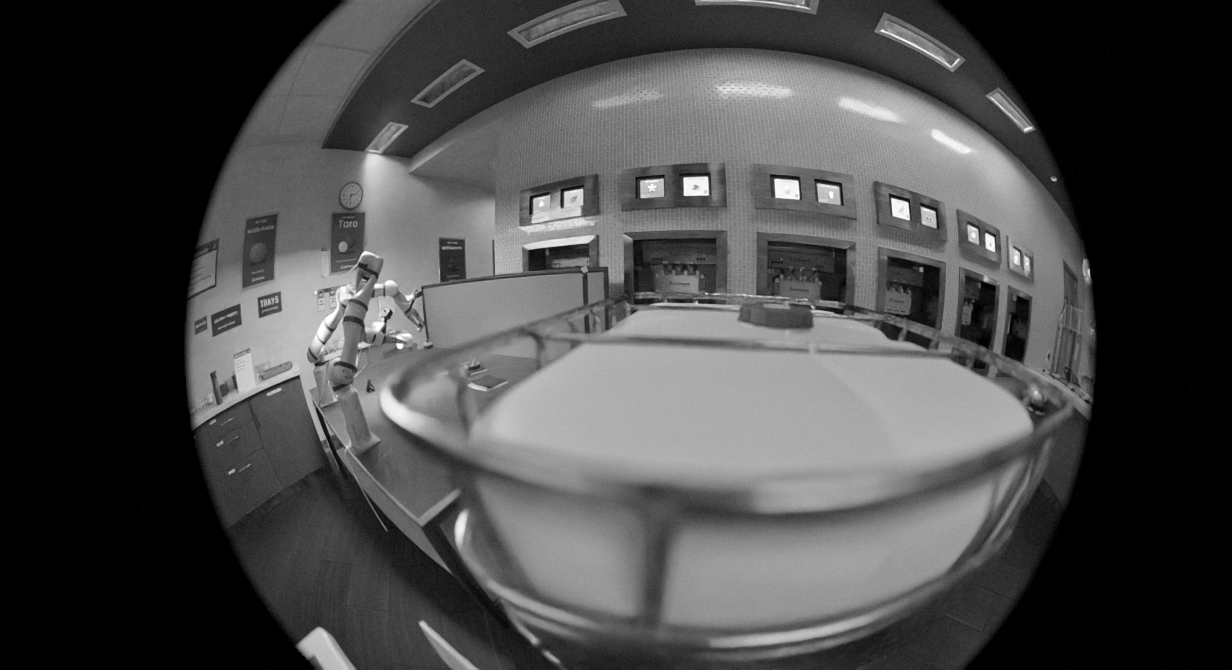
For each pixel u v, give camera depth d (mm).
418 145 1835
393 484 548
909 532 133
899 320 669
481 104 1552
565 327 1690
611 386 308
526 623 202
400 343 1086
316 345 789
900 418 200
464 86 1225
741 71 1122
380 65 533
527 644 617
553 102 1502
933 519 127
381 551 801
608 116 1445
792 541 161
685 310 935
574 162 1591
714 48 1103
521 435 239
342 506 941
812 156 1180
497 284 1773
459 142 1843
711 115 1281
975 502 109
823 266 1503
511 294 1755
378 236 1953
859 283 1286
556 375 345
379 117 1070
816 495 94
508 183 1761
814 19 560
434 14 386
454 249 3045
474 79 1185
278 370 800
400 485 554
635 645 167
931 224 987
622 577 185
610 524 190
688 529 179
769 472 190
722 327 637
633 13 808
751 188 1350
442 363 304
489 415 282
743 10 680
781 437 212
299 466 849
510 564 192
